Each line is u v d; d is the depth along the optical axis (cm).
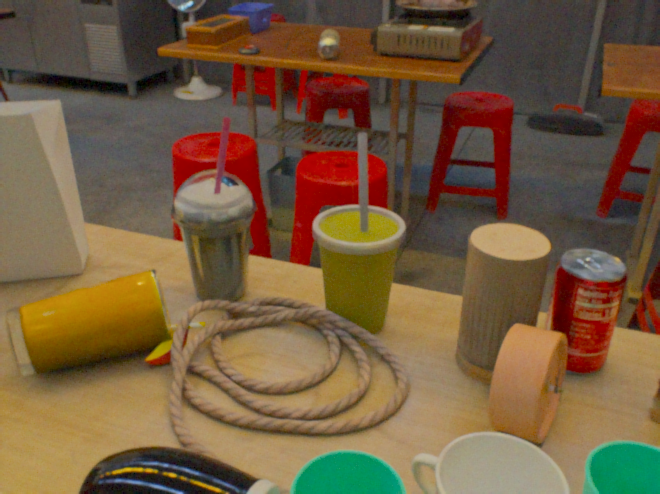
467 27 207.7
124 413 61.9
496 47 394.1
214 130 377.2
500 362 55.7
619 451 46.0
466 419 61.4
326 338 72.6
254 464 56.4
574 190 301.0
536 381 53.9
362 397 64.0
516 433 56.7
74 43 420.6
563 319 65.0
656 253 247.3
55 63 433.3
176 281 83.3
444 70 193.2
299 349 70.8
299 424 59.2
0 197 75.0
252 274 85.0
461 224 268.7
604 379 66.7
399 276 231.0
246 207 73.4
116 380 66.1
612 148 352.4
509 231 63.6
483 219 273.1
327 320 71.3
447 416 61.7
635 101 266.1
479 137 368.5
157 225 266.3
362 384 64.0
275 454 57.4
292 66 204.0
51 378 66.4
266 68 403.0
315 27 257.8
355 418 59.9
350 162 204.0
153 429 60.0
